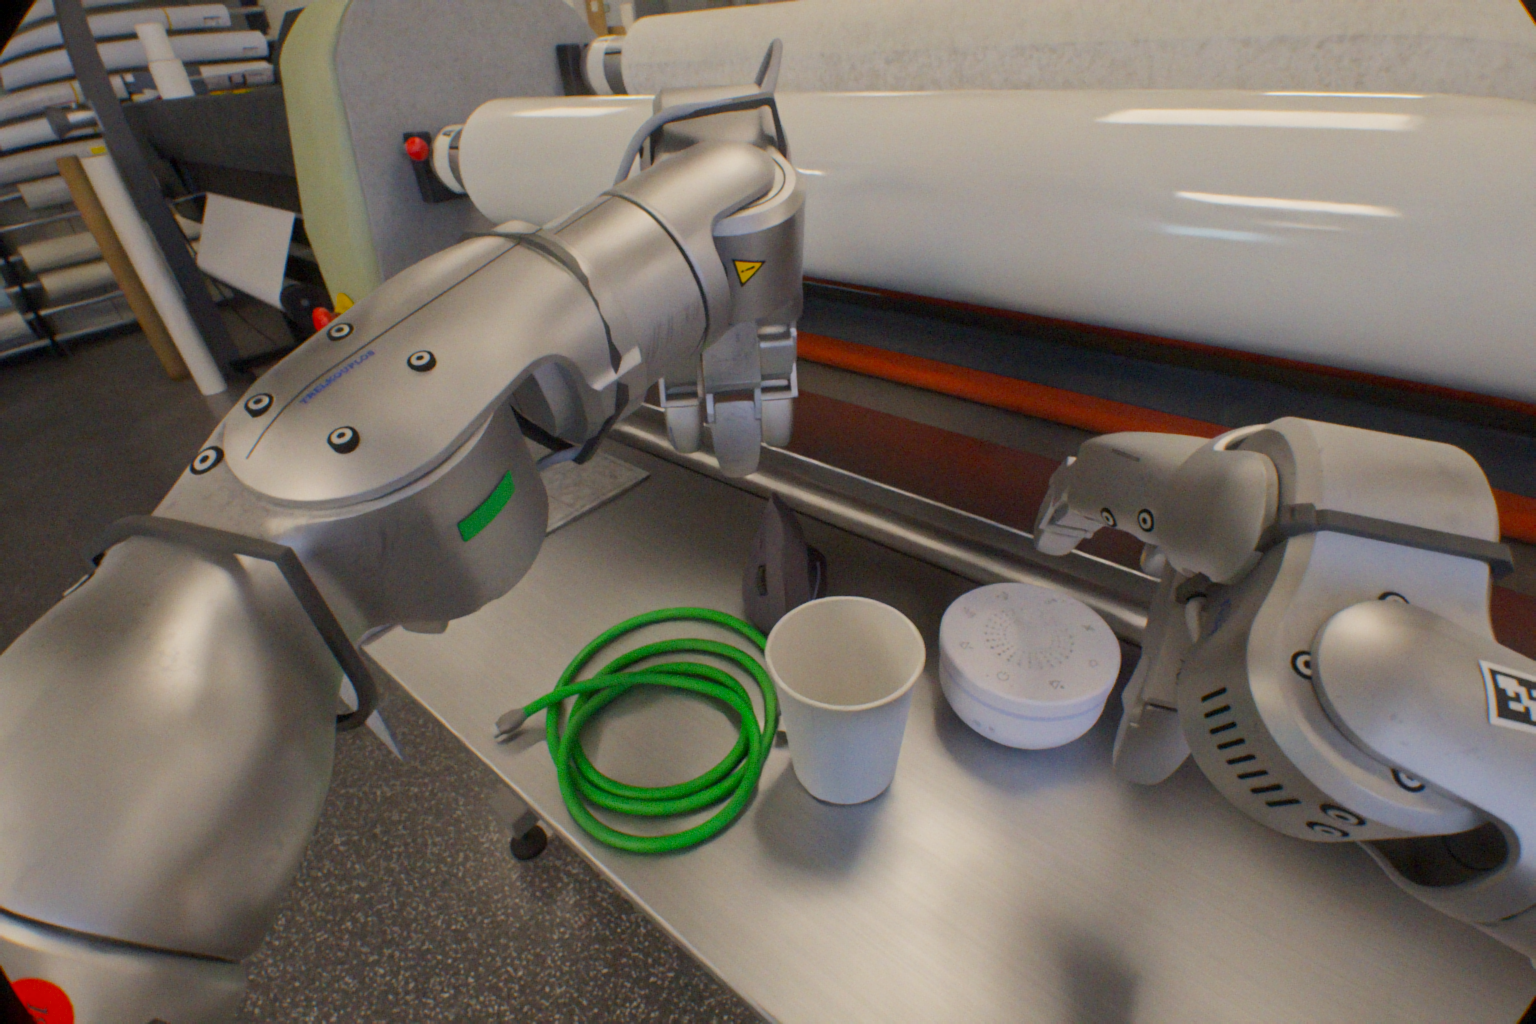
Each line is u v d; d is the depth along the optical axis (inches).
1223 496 7.12
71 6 103.14
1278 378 18.98
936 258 16.09
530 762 16.41
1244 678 6.00
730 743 16.59
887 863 13.95
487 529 7.13
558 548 23.51
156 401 130.15
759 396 13.20
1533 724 5.12
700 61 27.86
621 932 46.76
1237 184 12.03
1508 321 10.50
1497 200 10.11
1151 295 13.68
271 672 5.57
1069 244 14.00
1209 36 17.90
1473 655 5.45
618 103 21.74
